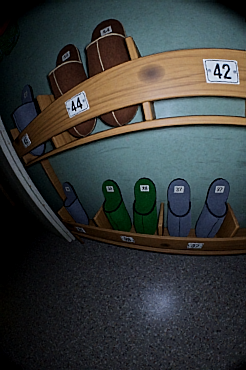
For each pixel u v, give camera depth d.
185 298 0.293
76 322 0.277
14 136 0.281
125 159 0.333
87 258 0.547
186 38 0.089
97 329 0.254
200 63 0.073
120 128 0.171
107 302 0.348
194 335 0.171
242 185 0.243
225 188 0.260
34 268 0.520
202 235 0.332
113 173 0.380
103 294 0.379
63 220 0.516
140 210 0.407
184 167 0.288
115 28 0.097
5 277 0.450
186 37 0.088
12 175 0.395
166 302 0.304
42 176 0.539
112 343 0.205
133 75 0.112
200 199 0.329
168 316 0.258
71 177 0.462
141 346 0.185
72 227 0.510
